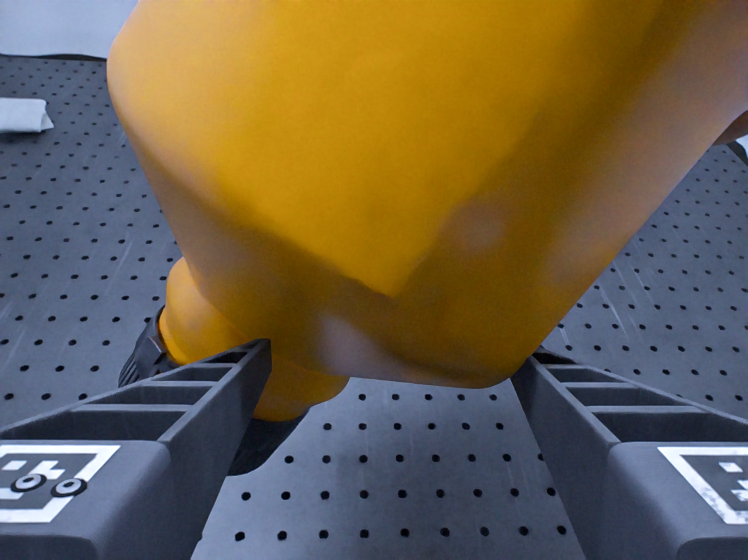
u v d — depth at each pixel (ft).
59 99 2.398
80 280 1.600
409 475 1.231
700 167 2.386
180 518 0.299
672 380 1.492
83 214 1.825
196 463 0.323
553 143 0.359
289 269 0.377
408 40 0.337
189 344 0.573
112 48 0.460
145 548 0.256
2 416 1.262
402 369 0.454
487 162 0.356
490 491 1.218
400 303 0.381
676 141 0.391
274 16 0.355
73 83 2.521
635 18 0.339
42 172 1.984
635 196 0.403
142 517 0.253
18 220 1.777
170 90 0.384
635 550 0.252
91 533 0.216
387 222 0.361
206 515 0.341
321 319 0.413
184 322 0.569
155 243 1.745
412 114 0.345
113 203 1.882
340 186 0.356
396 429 1.349
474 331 0.407
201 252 0.459
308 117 0.352
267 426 0.618
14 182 1.927
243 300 0.474
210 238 0.416
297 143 0.355
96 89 2.495
